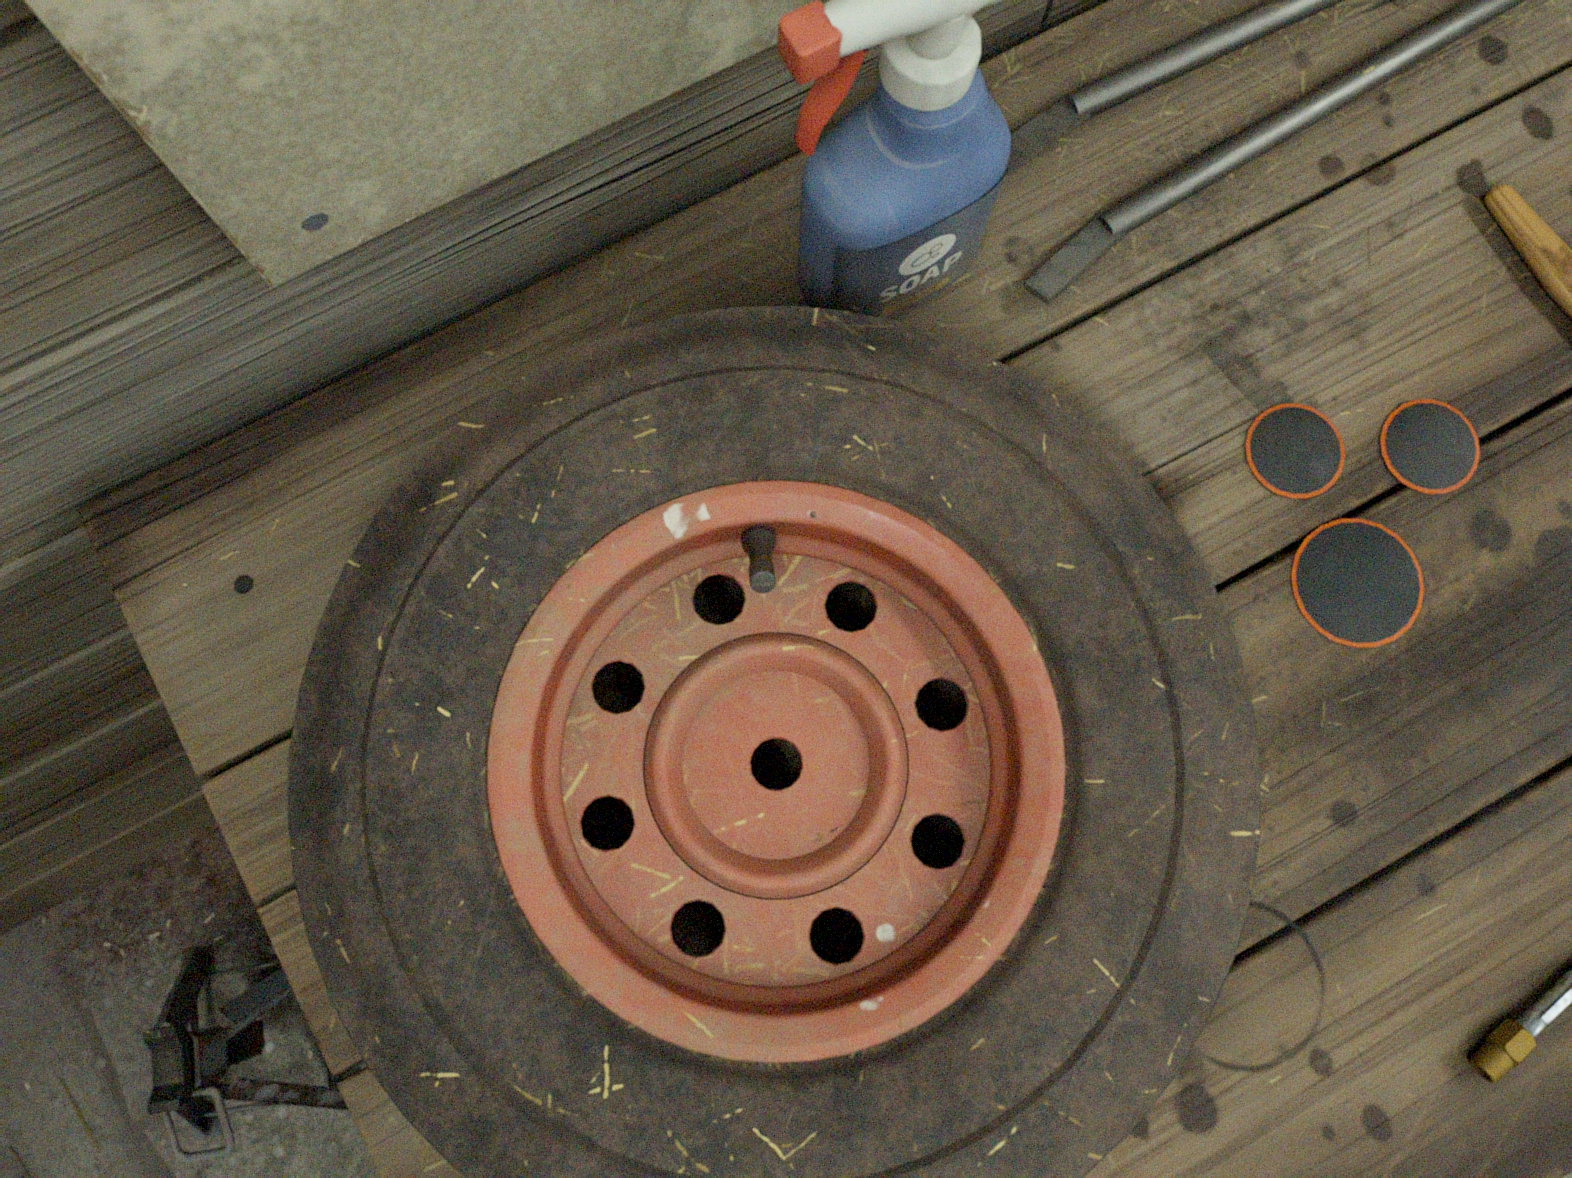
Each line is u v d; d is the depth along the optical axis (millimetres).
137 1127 1384
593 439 541
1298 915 601
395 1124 578
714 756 554
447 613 526
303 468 640
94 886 1428
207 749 611
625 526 542
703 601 628
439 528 533
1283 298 664
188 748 611
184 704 615
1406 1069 588
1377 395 654
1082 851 512
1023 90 687
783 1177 484
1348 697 622
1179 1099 584
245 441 642
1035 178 676
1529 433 650
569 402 545
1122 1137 500
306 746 524
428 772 514
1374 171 680
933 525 545
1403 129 685
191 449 656
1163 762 517
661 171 642
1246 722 532
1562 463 647
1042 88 687
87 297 509
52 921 1425
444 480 541
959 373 554
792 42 429
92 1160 1372
